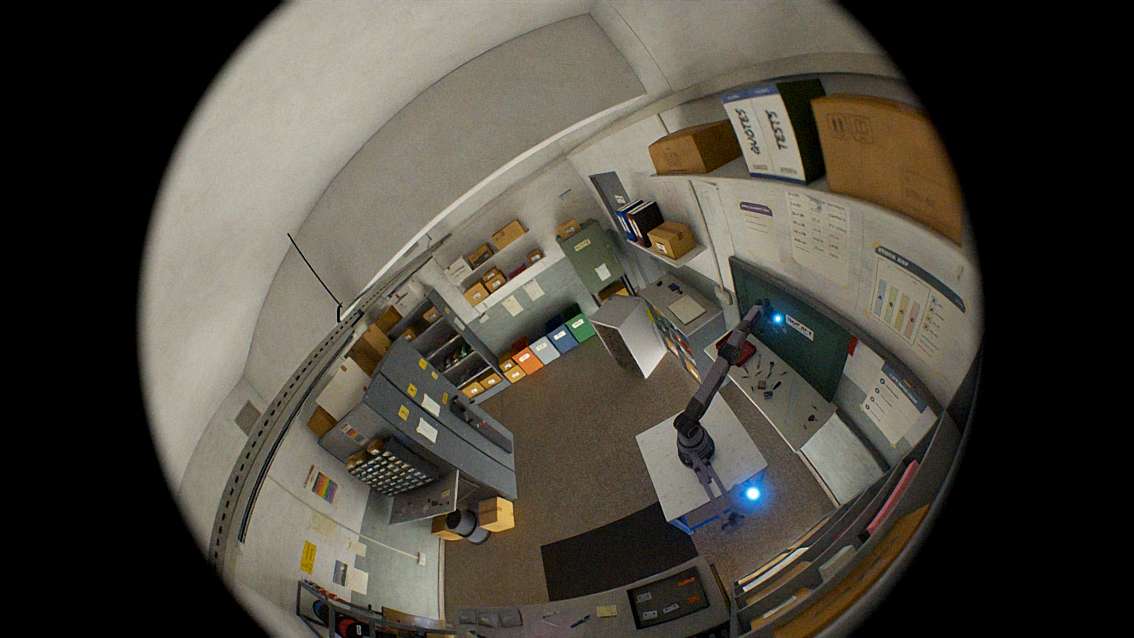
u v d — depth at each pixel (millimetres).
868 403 543
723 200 1074
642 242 2004
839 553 221
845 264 525
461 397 2894
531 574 1756
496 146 1021
